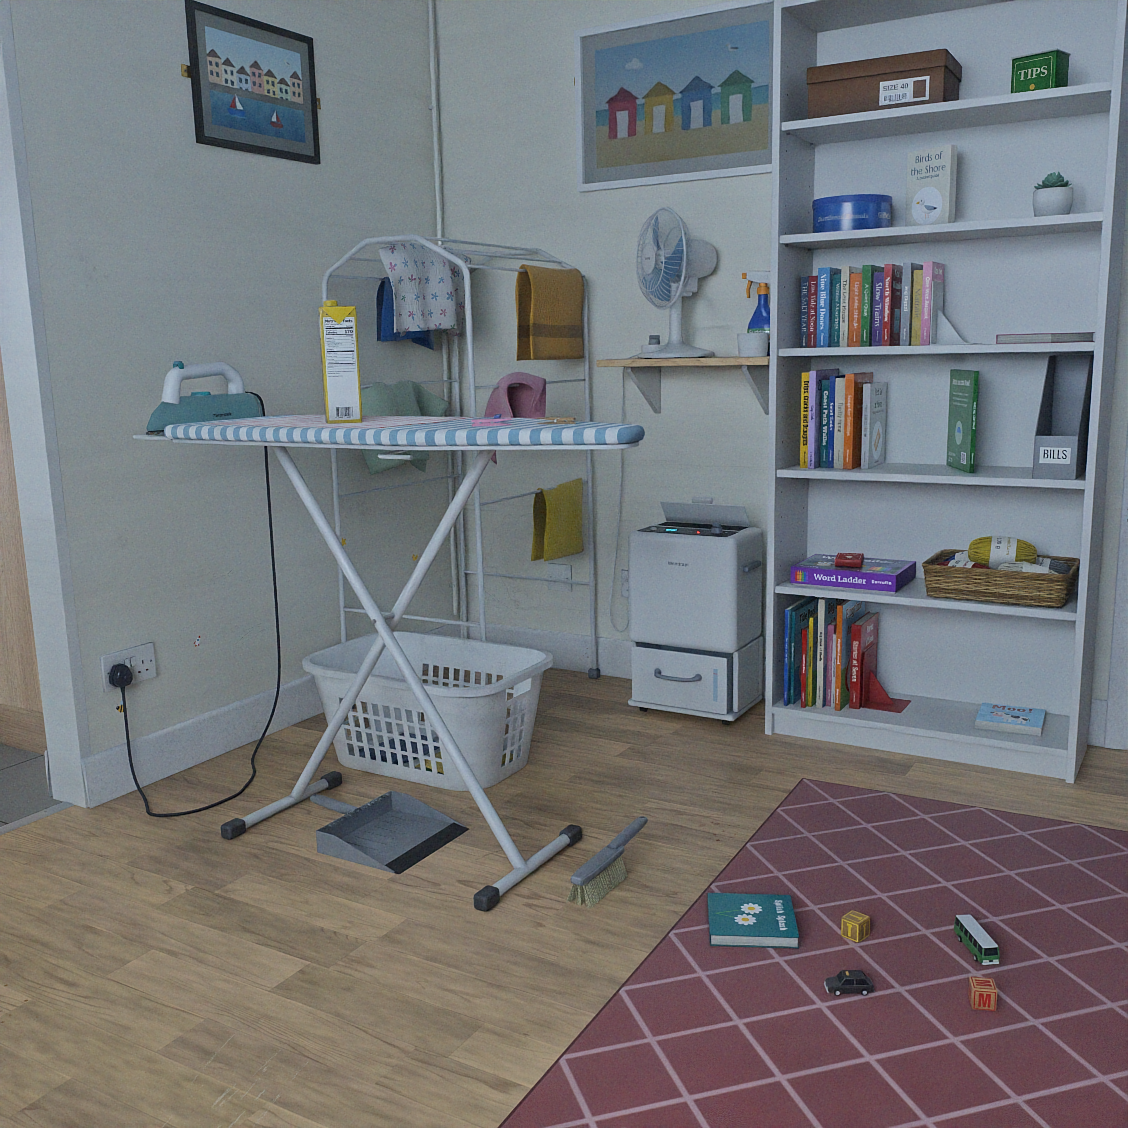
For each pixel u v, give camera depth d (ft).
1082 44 8.396
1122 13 7.501
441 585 12.171
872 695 9.726
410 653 9.968
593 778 8.864
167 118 8.654
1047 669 9.312
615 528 11.303
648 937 6.464
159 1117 5.032
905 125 8.740
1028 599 8.556
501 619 12.228
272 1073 5.321
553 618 11.878
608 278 10.854
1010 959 6.109
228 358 9.363
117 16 8.209
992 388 9.144
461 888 7.105
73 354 8.118
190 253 8.943
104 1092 5.212
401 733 9.973
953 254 9.115
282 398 9.928
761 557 10.153
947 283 9.178
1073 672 8.394
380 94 10.715
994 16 8.661
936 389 9.369
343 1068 5.346
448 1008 5.813
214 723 9.486
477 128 11.299
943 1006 5.694
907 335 8.936
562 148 10.859
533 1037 5.552
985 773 8.775
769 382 9.197
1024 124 8.687
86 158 8.084
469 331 9.246
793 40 8.900
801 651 9.814
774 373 9.162
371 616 7.428
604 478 11.266
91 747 8.511
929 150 8.792
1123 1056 5.266
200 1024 5.725
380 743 9.565
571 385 11.270
